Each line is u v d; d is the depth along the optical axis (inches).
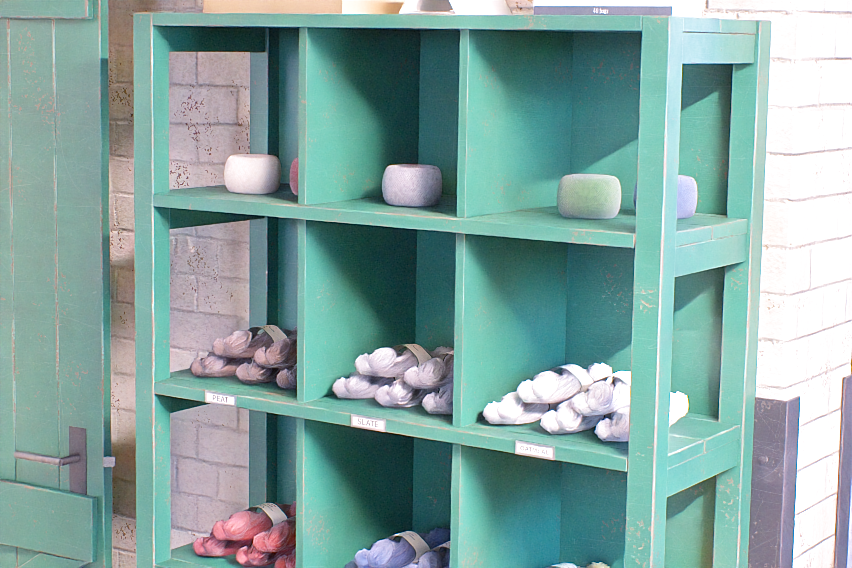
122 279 142.39
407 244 124.40
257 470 134.19
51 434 136.12
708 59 102.99
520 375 114.82
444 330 124.86
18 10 132.20
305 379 115.94
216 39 124.93
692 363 114.33
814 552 118.28
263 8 117.52
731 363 111.37
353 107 117.65
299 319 115.55
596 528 119.62
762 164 110.10
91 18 129.35
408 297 125.10
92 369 133.24
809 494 116.44
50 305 134.73
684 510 115.76
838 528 120.95
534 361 116.17
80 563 135.17
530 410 110.49
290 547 122.50
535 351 116.16
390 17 108.12
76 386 134.26
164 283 122.34
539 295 115.94
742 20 106.26
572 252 118.43
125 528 145.12
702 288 113.38
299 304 115.41
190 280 138.34
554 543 120.69
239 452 137.36
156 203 120.43
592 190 107.09
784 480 111.94
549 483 119.35
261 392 119.13
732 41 105.53
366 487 122.88
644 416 101.20
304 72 113.21
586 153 117.06
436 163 123.77
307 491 117.22
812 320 113.94
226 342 121.38
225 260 136.12
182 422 140.37
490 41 108.15
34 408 136.75
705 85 111.80
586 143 116.98
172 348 140.14
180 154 137.55
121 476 144.76
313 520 118.07
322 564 119.37
